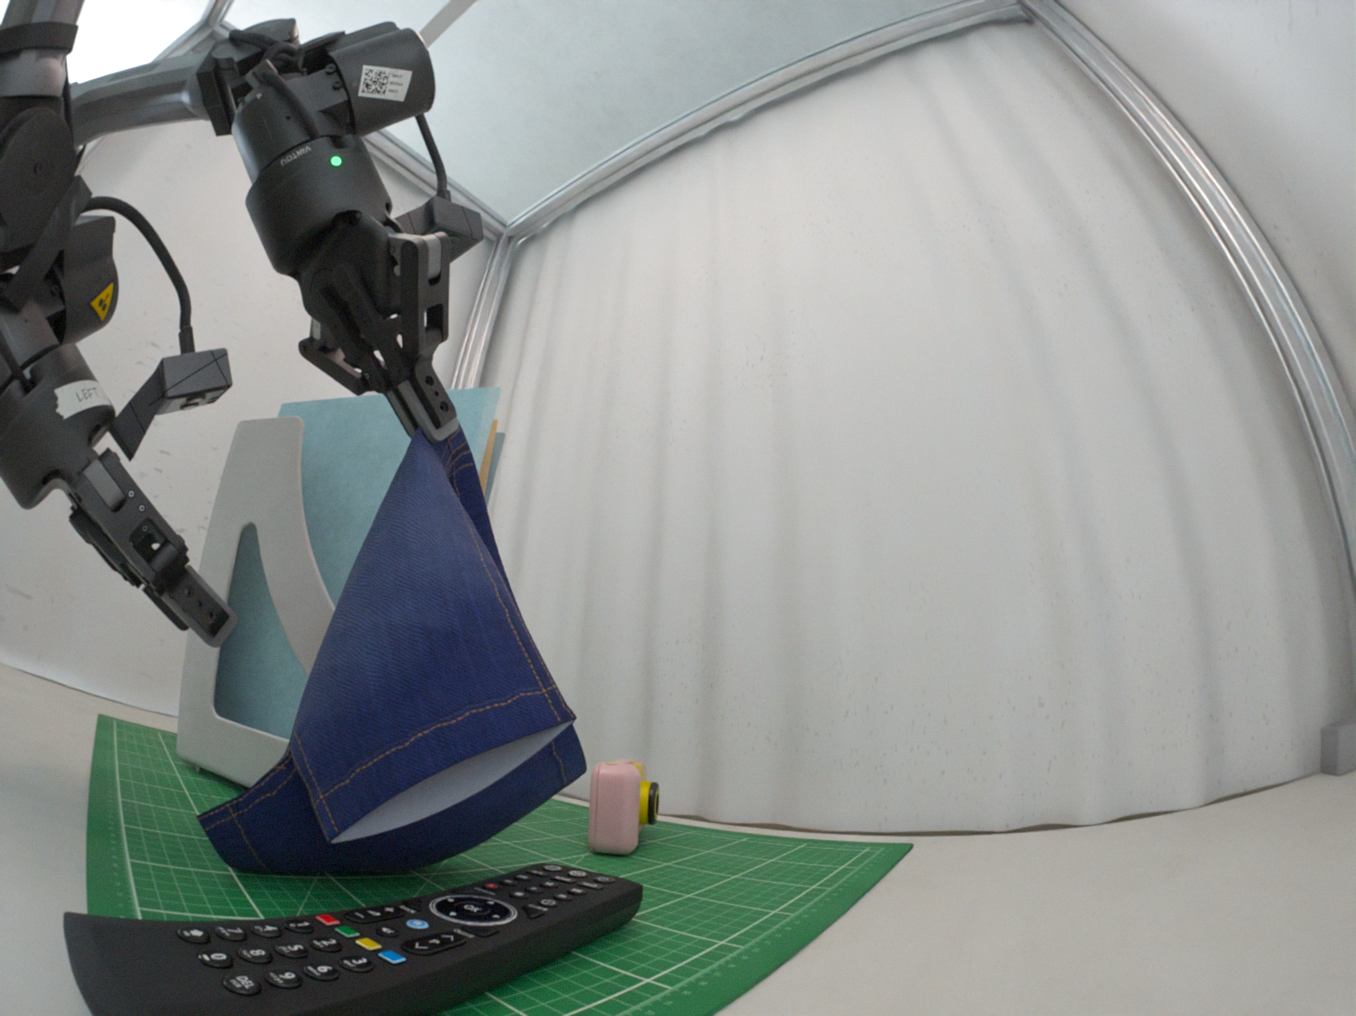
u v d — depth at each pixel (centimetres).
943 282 54.7
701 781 52.5
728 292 72.4
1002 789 35.7
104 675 43.9
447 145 152.9
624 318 83.4
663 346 76.5
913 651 45.2
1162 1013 6.5
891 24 66.3
